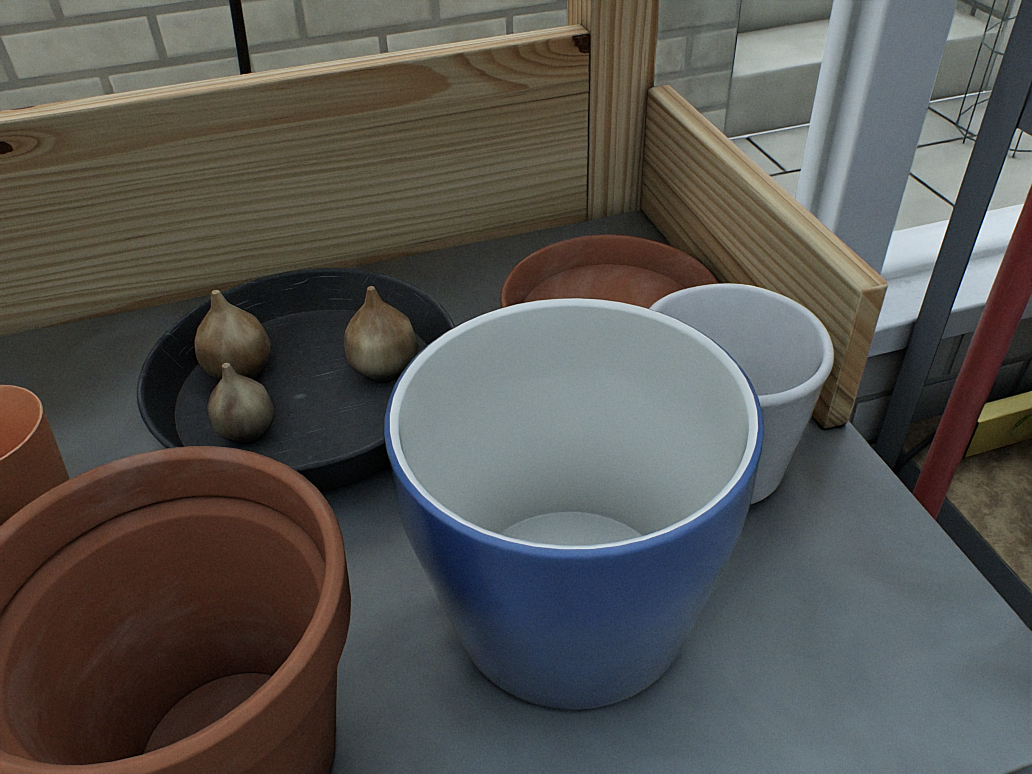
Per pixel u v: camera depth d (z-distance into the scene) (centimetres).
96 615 31.2
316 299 54.0
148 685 33.6
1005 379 101.7
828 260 41.9
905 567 39.3
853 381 43.9
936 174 237.5
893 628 37.0
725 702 34.9
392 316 46.8
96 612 31.2
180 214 53.3
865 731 33.8
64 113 47.8
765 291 41.7
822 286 42.8
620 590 27.1
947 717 34.1
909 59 72.9
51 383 51.0
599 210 62.2
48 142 48.5
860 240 84.3
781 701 34.8
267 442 45.8
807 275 43.9
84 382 51.0
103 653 31.7
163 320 55.2
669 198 57.7
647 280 55.4
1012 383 102.6
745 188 47.8
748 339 43.2
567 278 55.8
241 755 23.9
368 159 54.6
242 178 53.0
